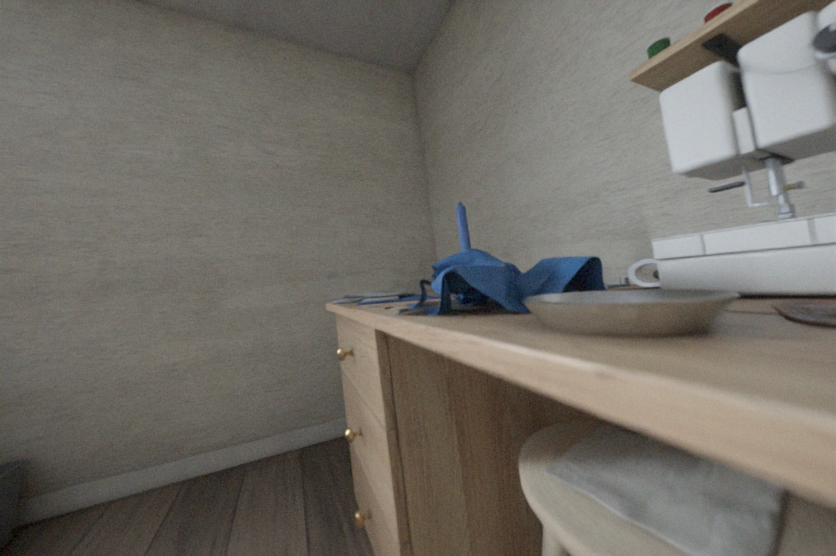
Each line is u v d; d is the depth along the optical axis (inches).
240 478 37.68
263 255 45.05
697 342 4.58
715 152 10.48
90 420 35.43
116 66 39.98
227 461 40.18
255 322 43.68
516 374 5.25
